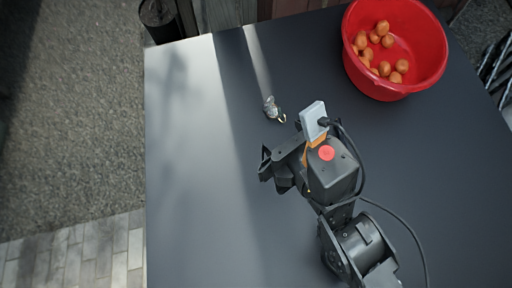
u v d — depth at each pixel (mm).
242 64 978
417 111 888
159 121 894
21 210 1553
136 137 1721
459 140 844
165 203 787
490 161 815
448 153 828
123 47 2018
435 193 780
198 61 988
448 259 711
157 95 934
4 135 1732
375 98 883
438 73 776
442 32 837
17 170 1650
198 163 833
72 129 1754
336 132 864
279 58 985
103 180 1613
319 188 321
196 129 879
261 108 904
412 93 915
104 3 2208
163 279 708
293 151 425
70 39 2061
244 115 895
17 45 2049
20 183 1617
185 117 897
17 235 1498
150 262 725
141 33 2068
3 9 2209
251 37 1027
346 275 314
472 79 932
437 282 691
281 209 773
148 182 813
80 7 2196
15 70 1955
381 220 754
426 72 866
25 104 1838
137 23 2111
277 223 758
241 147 851
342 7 1080
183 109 910
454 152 829
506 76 1340
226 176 815
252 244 738
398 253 720
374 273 302
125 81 1894
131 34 2067
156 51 1011
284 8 1265
